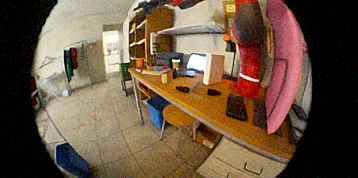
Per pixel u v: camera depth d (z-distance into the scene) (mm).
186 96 370
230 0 418
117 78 2994
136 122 1172
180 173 541
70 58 1301
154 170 564
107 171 412
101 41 2195
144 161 647
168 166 617
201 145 838
